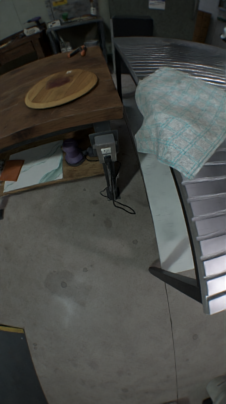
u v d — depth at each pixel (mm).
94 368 739
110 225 1095
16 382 632
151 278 953
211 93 407
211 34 1998
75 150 745
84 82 426
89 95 425
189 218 297
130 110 1166
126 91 1623
